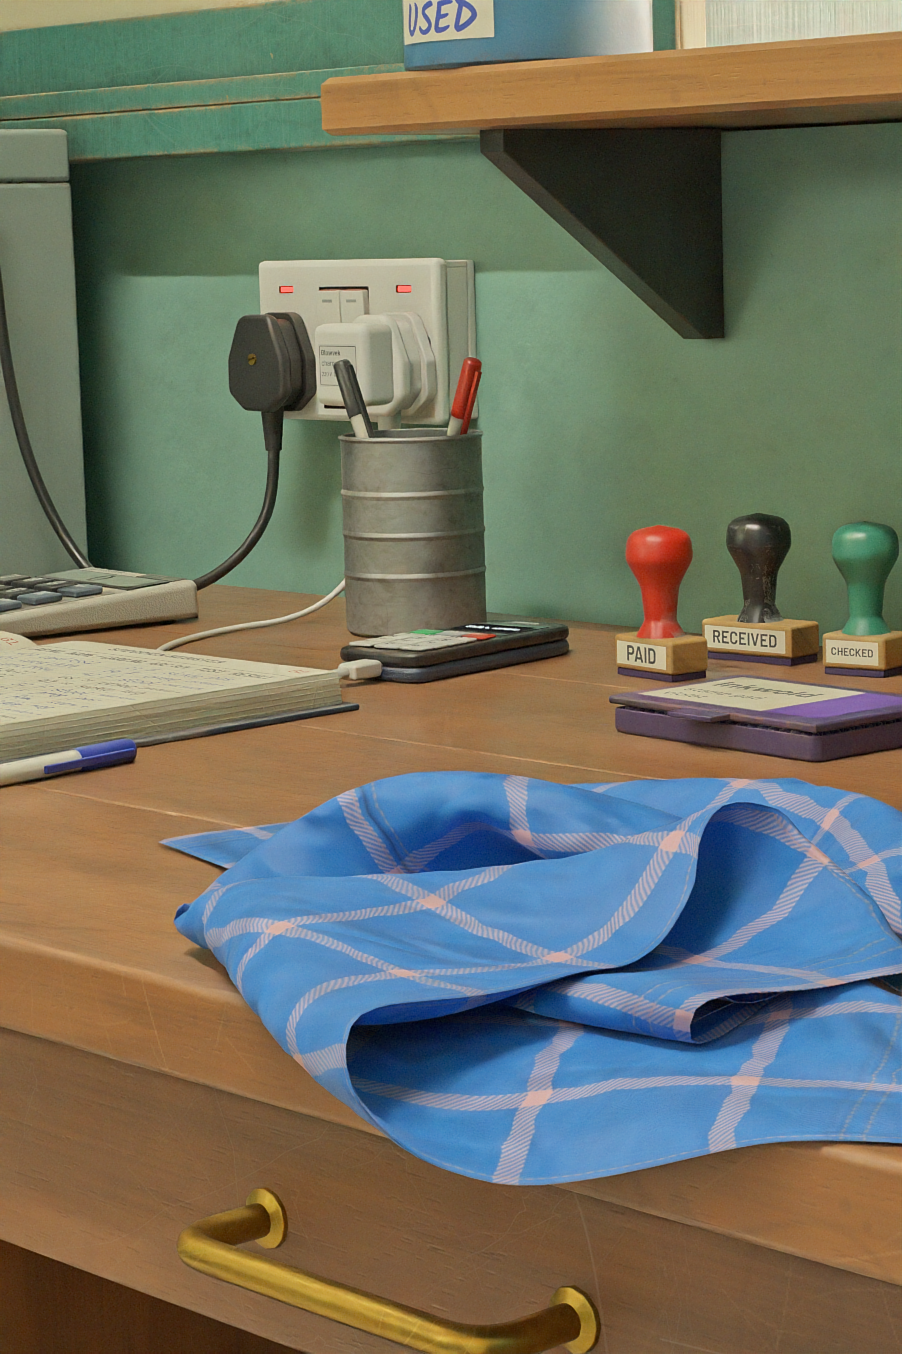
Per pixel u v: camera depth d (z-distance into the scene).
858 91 1.226
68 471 1.837
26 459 1.771
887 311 1.465
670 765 1.180
